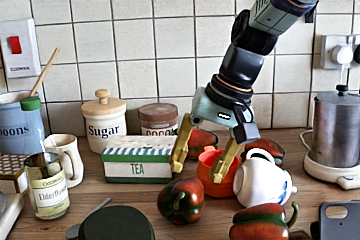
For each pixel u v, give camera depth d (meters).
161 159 0.702
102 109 0.829
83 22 0.884
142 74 0.929
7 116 0.806
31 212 0.641
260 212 0.500
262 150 0.680
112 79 0.932
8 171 0.683
